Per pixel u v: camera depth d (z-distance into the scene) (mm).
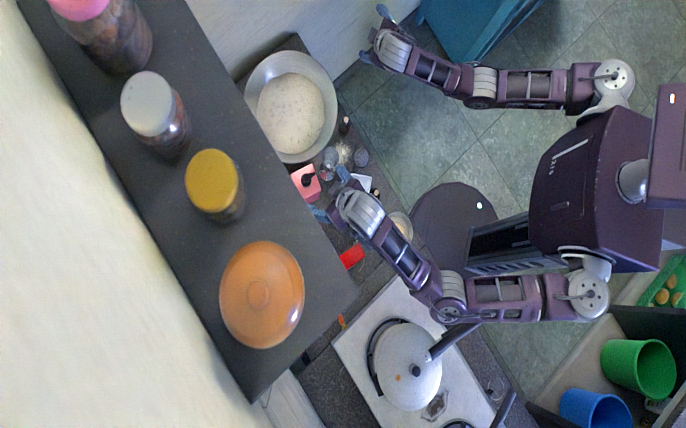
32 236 313
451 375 1283
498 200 2367
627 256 903
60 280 316
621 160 929
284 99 1385
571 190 993
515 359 2268
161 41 677
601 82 1012
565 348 2315
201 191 545
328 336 1342
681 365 2055
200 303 637
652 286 2320
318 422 1229
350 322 1314
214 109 676
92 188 506
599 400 1959
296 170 1393
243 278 510
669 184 722
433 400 1266
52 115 518
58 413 234
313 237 673
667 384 2049
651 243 914
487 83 1095
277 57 1376
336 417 1315
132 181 644
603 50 2585
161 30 679
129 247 513
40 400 226
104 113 651
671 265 2385
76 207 425
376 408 1240
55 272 315
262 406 697
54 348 263
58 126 516
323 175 1397
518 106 1136
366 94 2333
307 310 657
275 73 1406
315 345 1333
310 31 1558
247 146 676
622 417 2016
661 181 730
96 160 591
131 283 451
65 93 637
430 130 2361
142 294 464
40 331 259
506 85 1103
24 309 257
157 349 417
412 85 2379
